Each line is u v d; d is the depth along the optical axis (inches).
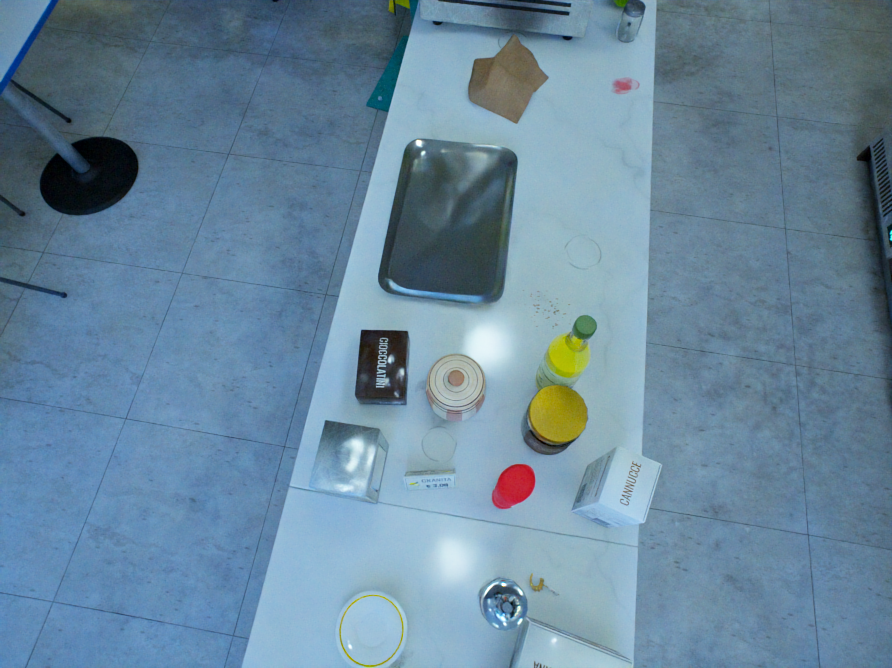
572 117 51.47
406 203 47.79
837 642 66.85
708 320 82.84
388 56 103.50
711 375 79.59
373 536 37.82
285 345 81.81
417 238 46.47
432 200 47.89
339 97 99.78
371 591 35.95
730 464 74.83
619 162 49.49
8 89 75.40
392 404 41.08
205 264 87.05
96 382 79.86
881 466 74.60
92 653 66.96
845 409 77.57
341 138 96.24
